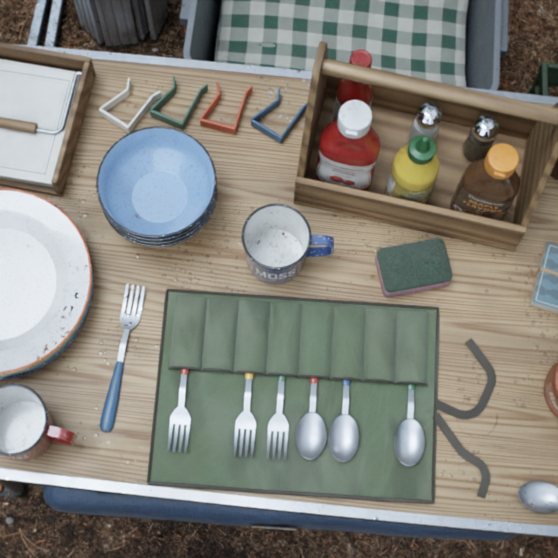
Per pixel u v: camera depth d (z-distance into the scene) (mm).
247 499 1348
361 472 1357
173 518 1947
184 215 1414
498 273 1441
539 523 1343
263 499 1348
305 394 1386
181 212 1421
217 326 1400
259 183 1476
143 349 1405
